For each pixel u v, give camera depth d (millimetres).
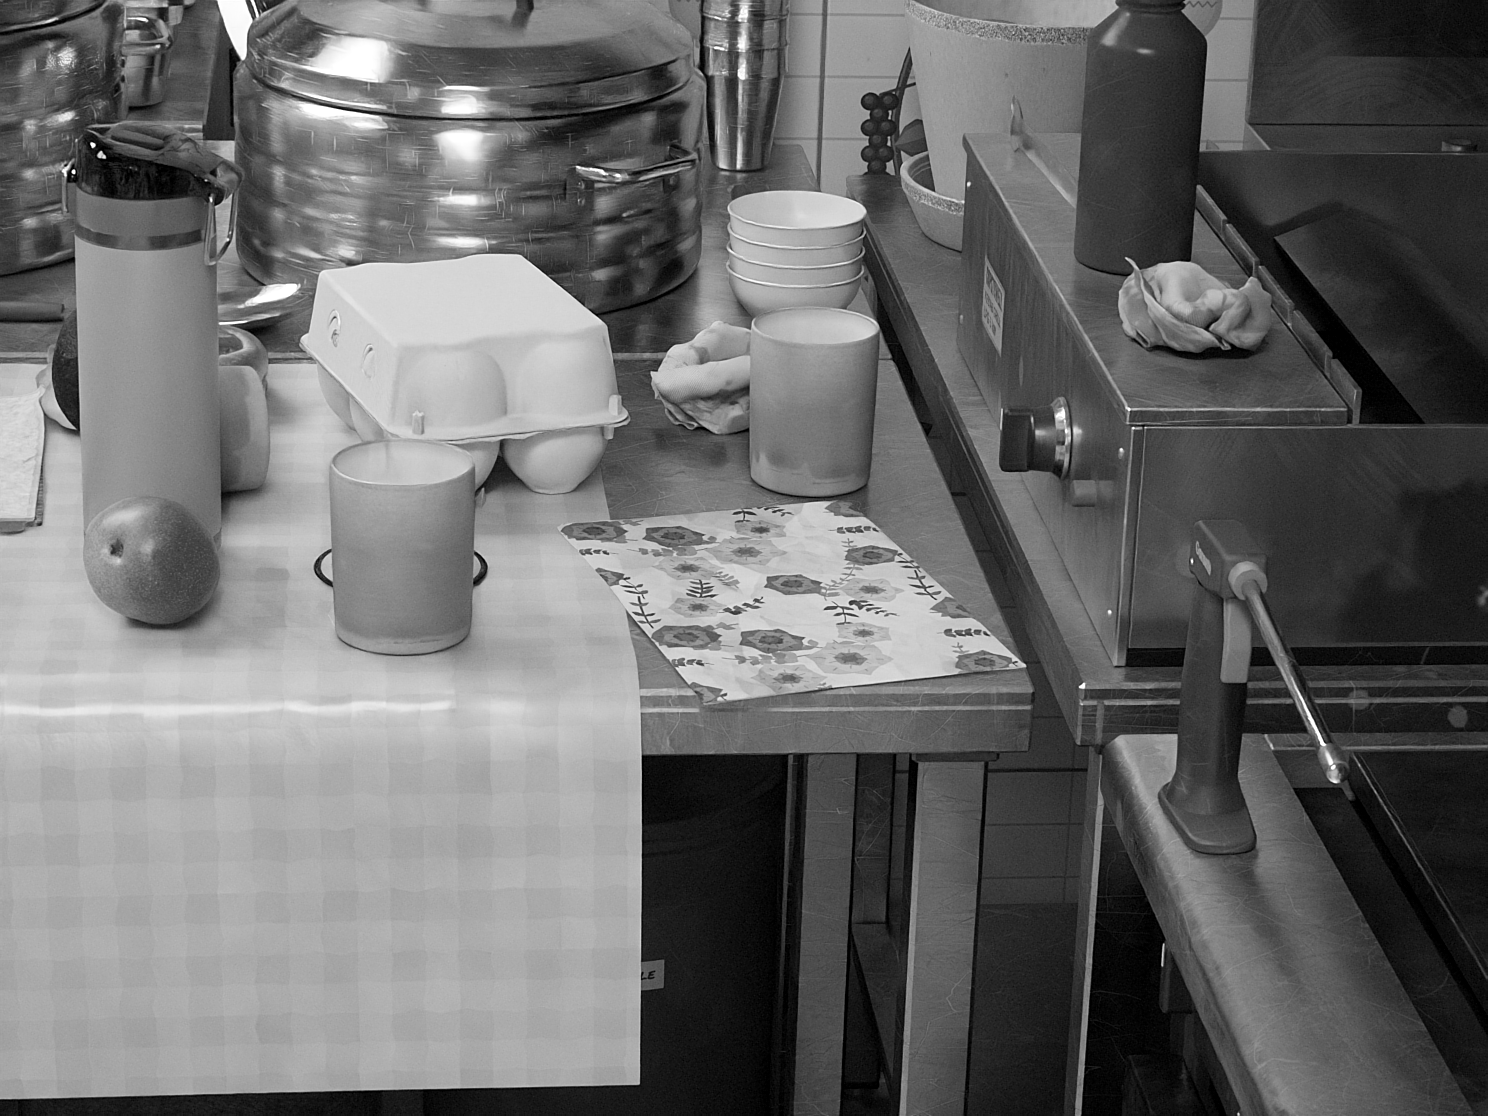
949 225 2973
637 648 2113
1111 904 2238
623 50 2671
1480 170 2747
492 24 2666
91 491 2174
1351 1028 1778
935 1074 2182
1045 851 3480
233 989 2075
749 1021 2922
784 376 2325
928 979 2159
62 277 2745
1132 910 2240
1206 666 1957
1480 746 2100
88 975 2064
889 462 2421
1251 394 2158
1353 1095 1717
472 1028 2097
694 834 2799
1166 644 2186
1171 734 2099
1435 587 2188
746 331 2499
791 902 2804
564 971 2089
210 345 2154
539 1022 2099
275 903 2059
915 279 2914
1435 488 2166
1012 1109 3081
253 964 2071
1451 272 2774
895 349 3200
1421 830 1991
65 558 2209
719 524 2298
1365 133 3187
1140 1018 2267
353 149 2626
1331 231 2705
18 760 2019
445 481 2054
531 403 2303
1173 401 2142
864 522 2308
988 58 2900
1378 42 3187
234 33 3052
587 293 2676
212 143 3113
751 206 2680
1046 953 3348
